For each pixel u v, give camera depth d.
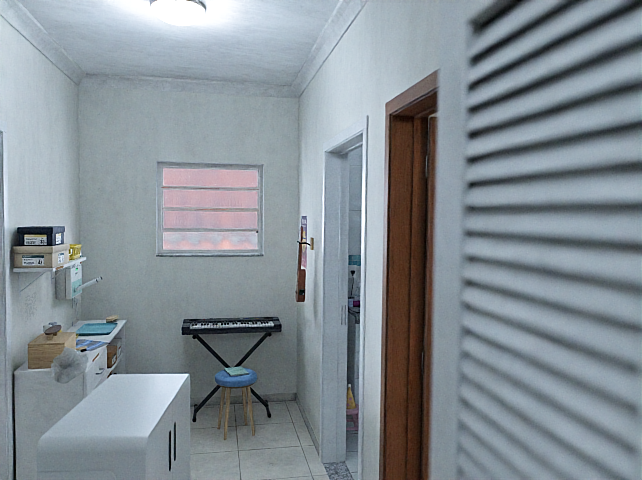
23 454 2.964
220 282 4.653
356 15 2.728
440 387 0.634
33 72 3.295
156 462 2.035
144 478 1.892
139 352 4.552
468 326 0.570
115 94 4.405
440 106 0.635
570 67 0.657
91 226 4.424
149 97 4.458
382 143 2.321
